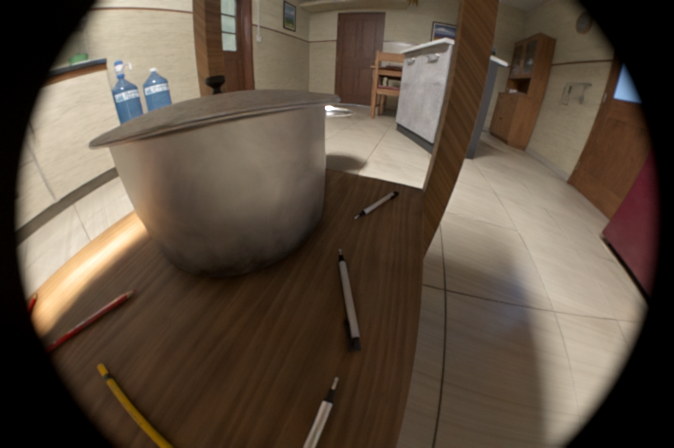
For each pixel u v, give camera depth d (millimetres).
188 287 180
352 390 120
